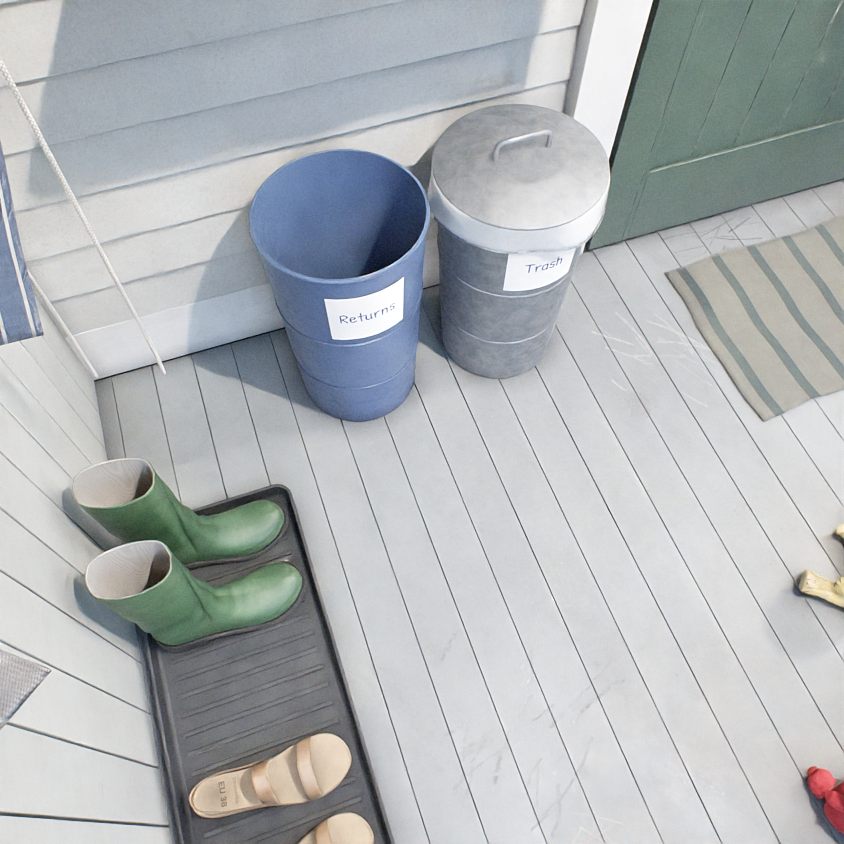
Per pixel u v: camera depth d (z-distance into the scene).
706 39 1.315
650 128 1.443
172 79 1.076
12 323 0.750
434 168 1.198
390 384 1.413
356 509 1.413
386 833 1.138
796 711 1.239
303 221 1.319
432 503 1.419
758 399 1.527
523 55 1.248
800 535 1.388
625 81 1.322
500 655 1.283
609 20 1.203
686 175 1.602
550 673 1.268
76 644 1.003
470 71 1.238
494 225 1.142
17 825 0.712
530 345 1.462
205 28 1.027
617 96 1.345
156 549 1.071
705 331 1.610
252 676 1.262
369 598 1.331
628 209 1.632
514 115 1.245
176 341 1.536
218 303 1.485
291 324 1.263
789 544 1.380
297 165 1.223
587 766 1.199
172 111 1.112
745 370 1.562
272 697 1.245
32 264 1.265
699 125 1.496
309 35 1.093
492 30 1.184
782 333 1.608
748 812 1.167
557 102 1.358
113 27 0.988
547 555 1.369
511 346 1.443
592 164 1.194
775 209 1.787
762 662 1.277
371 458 1.466
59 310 1.369
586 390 1.541
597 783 1.187
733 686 1.258
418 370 1.565
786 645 1.291
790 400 1.526
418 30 1.143
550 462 1.461
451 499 1.423
